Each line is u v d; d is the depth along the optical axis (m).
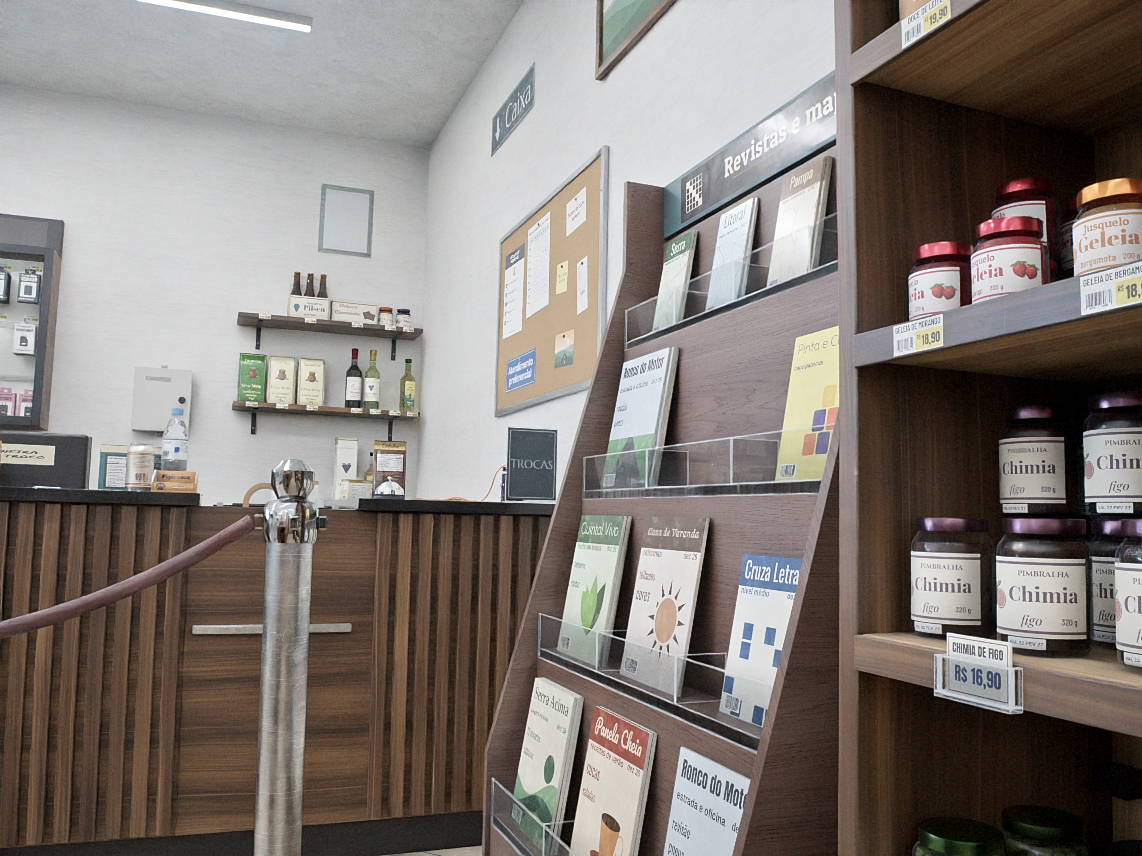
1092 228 0.705
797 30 1.681
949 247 0.869
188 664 2.208
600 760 1.484
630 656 1.544
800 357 1.351
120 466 2.385
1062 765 0.961
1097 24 0.805
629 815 1.356
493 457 3.336
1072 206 0.974
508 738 1.823
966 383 0.952
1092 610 0.754
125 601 2.148
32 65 3.838
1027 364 0.898
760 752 1.035
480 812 2.457
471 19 3.448
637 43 2.350
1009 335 0.725
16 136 4.004
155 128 4.221
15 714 2.045
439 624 2.414
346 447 4.301
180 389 4.105
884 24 0.951
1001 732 0.934
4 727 2.054
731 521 1.371
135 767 2.126
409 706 2.392
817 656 1.060
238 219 4.327
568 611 1.819
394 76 3.918
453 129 4.224
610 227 2.450
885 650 0.834
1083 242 0.712
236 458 4.242
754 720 1.195
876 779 0.873
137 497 2.155
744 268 1.663
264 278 4.350
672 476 1.745
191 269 4.233
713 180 1.840
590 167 2.574
